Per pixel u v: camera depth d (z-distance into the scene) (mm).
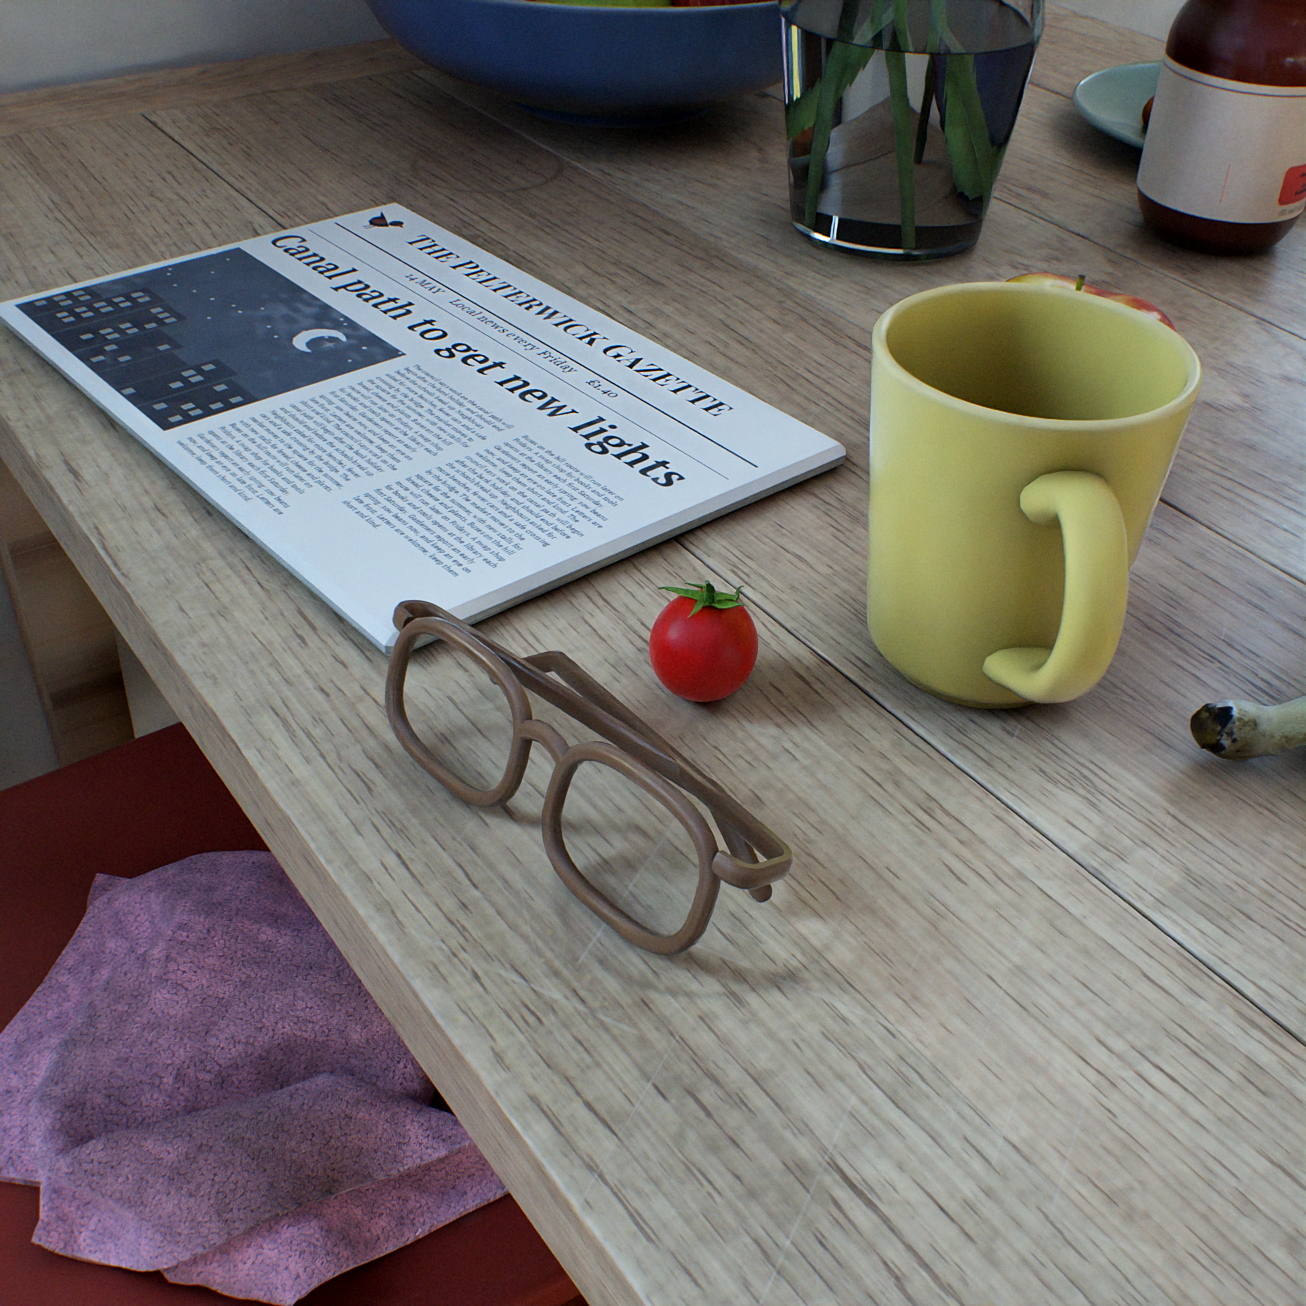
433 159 780
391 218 690
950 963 362
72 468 524
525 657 424
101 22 877
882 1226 306
